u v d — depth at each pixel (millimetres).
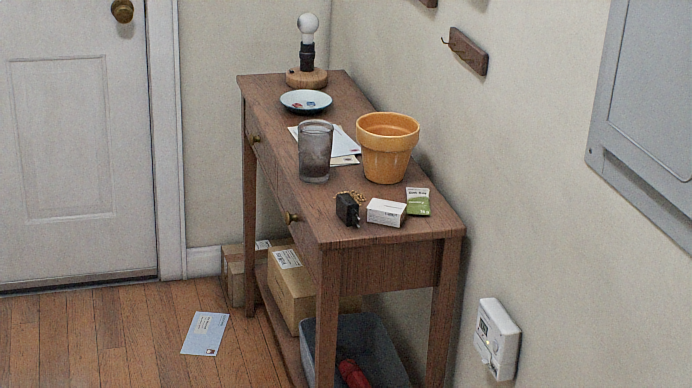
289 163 2284
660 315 1413
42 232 3111
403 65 2416
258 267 3045
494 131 1922
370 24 2652
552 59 1665
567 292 1684
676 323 1376
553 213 1709
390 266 2075
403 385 2360
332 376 2150
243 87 2702
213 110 3077
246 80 2750
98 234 3167
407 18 2359
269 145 2388
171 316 3110
